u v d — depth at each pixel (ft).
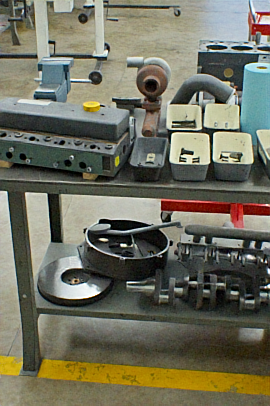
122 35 23.326
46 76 8.169
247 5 28.253
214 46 8.643
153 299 7.954
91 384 7.737
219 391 7.619
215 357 8.150
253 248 8.576
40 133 6.657
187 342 8.410
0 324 8.751
